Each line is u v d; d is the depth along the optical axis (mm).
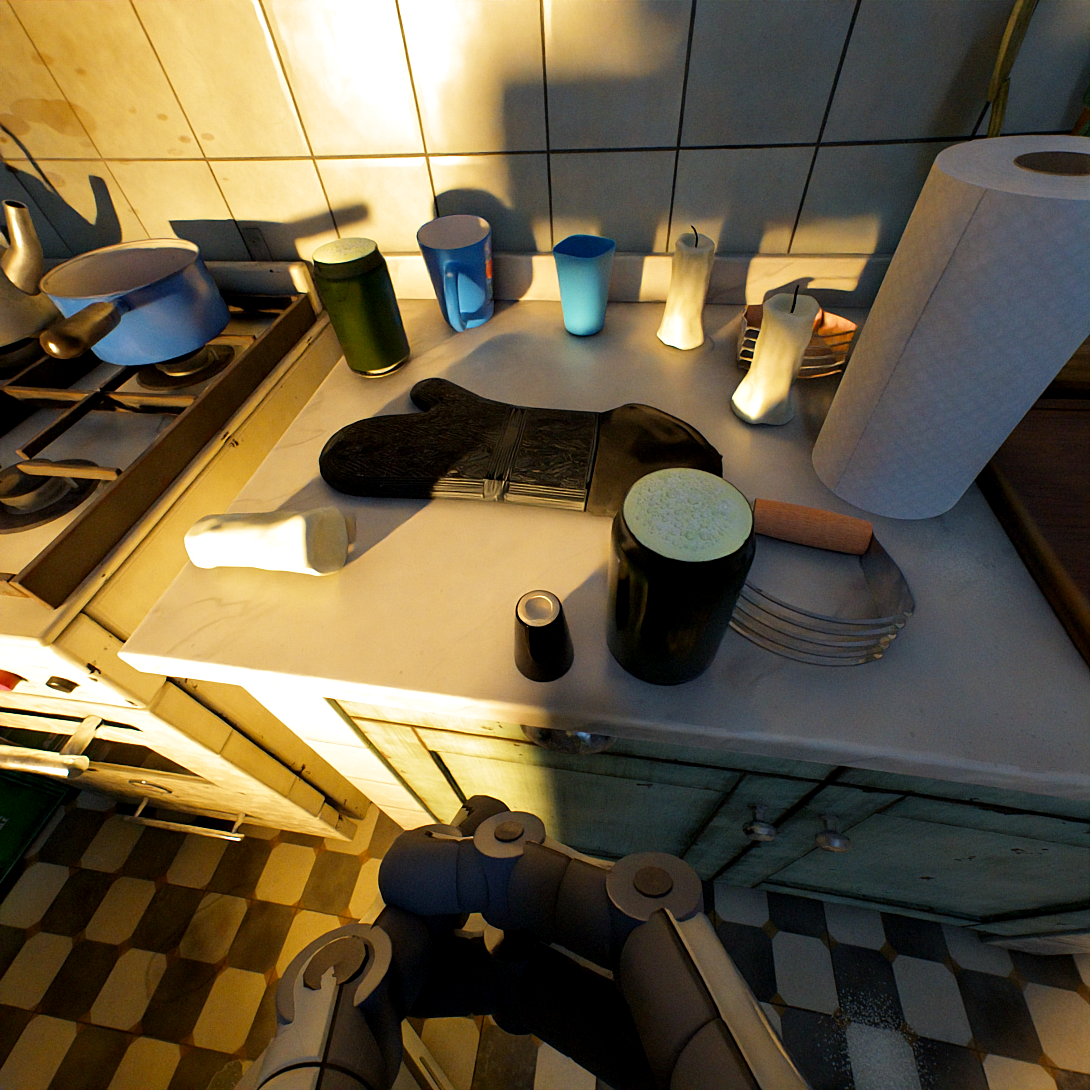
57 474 513
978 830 535
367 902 1010
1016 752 307
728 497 268
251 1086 692
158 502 533
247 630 394
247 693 679
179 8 564
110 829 1125
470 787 720
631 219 645
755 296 674
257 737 707
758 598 387
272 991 933
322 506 479
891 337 357
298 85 596
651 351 621
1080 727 315
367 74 578
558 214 654
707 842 718
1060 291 289
